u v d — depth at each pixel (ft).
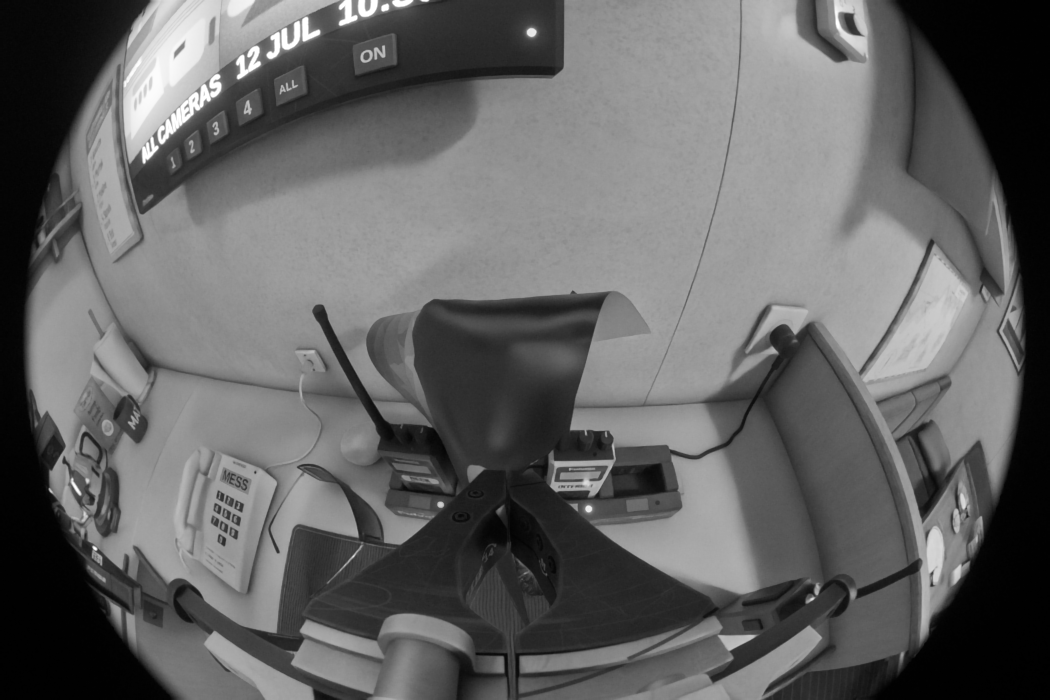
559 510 0.279
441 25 0.347
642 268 0.969
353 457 1.114
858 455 0.693
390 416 1.432
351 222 0.864
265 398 1.456
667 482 1.045
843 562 0.561
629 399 1.453
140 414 1.028
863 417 0.693
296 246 0.907
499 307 0.495
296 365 1.361
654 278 0.993
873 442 0.615
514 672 0.623
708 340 1.179
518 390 0.432
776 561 0.792
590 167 0.759
